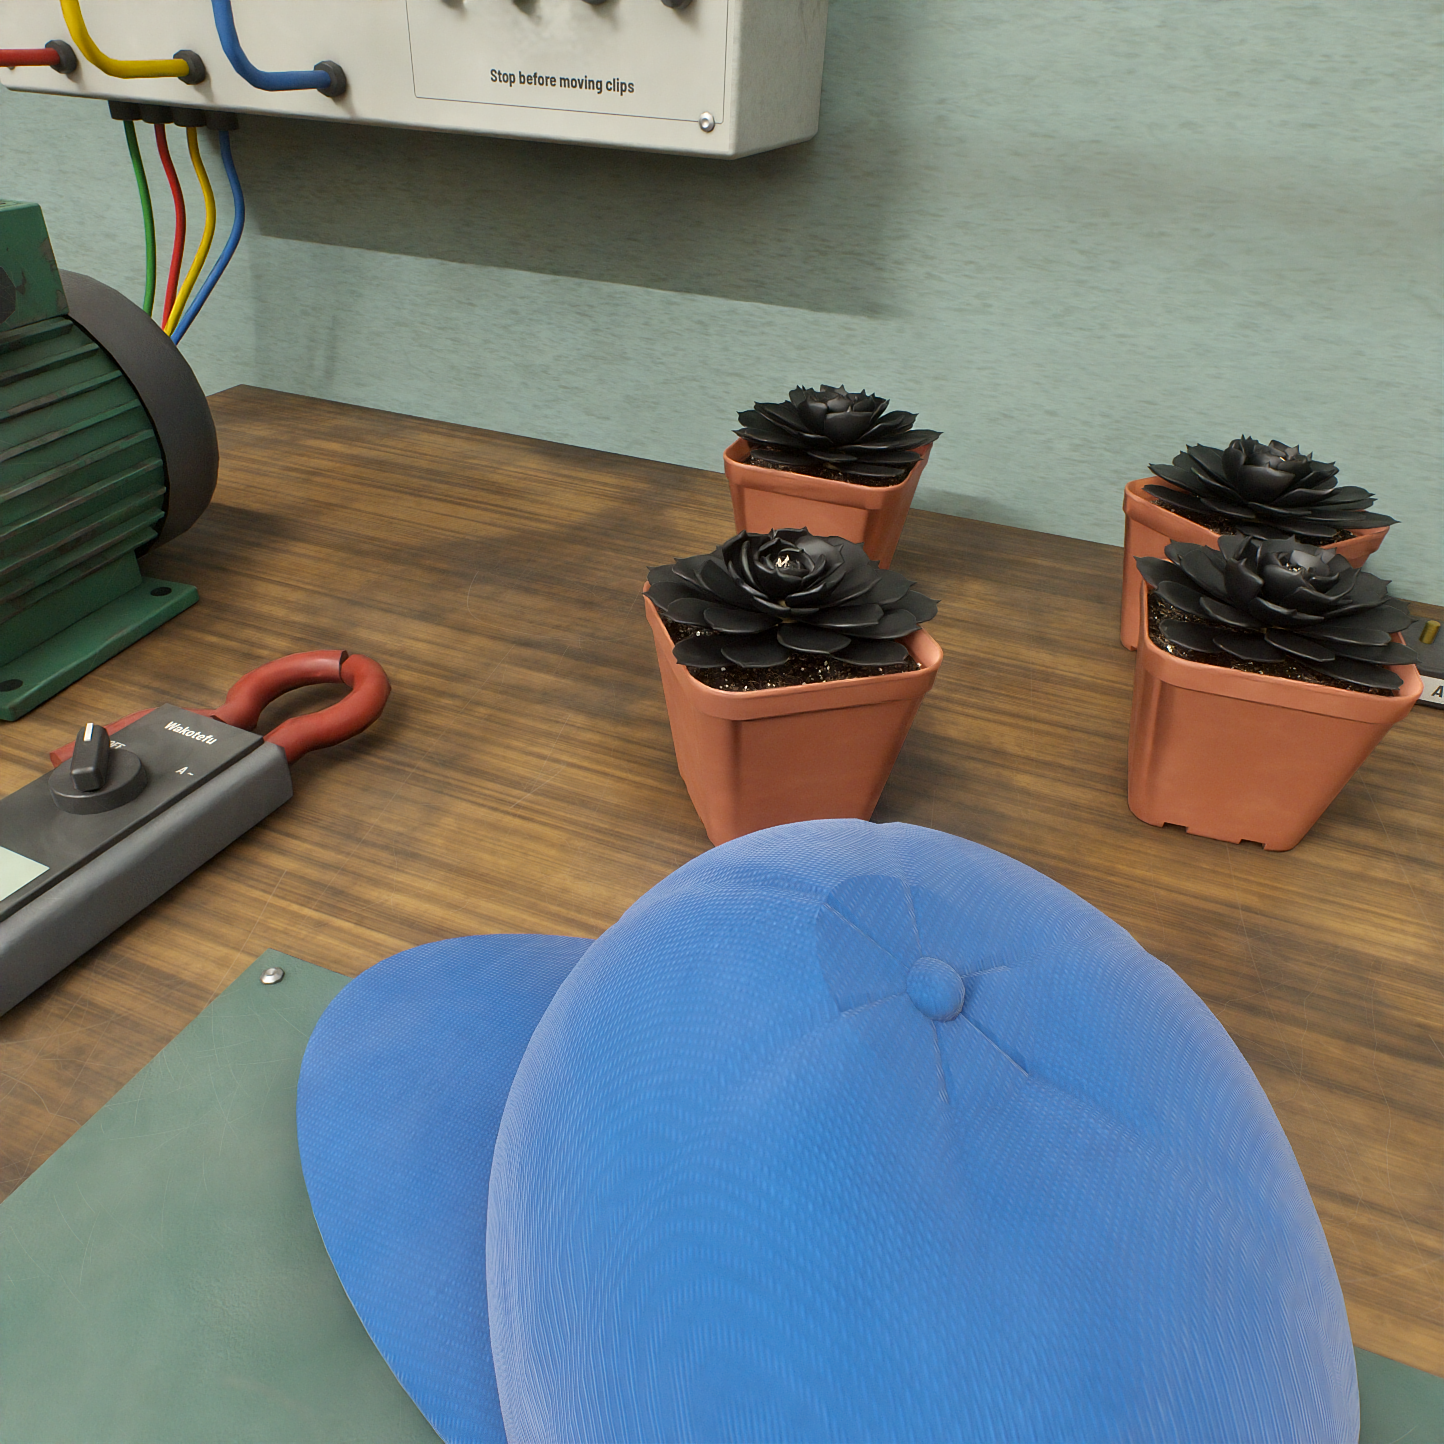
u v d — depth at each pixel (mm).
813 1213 168
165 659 491
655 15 478
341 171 715
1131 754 426
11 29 603
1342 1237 280
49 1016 321
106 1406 232
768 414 517
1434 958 367
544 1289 187
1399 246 526
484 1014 296
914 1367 160
